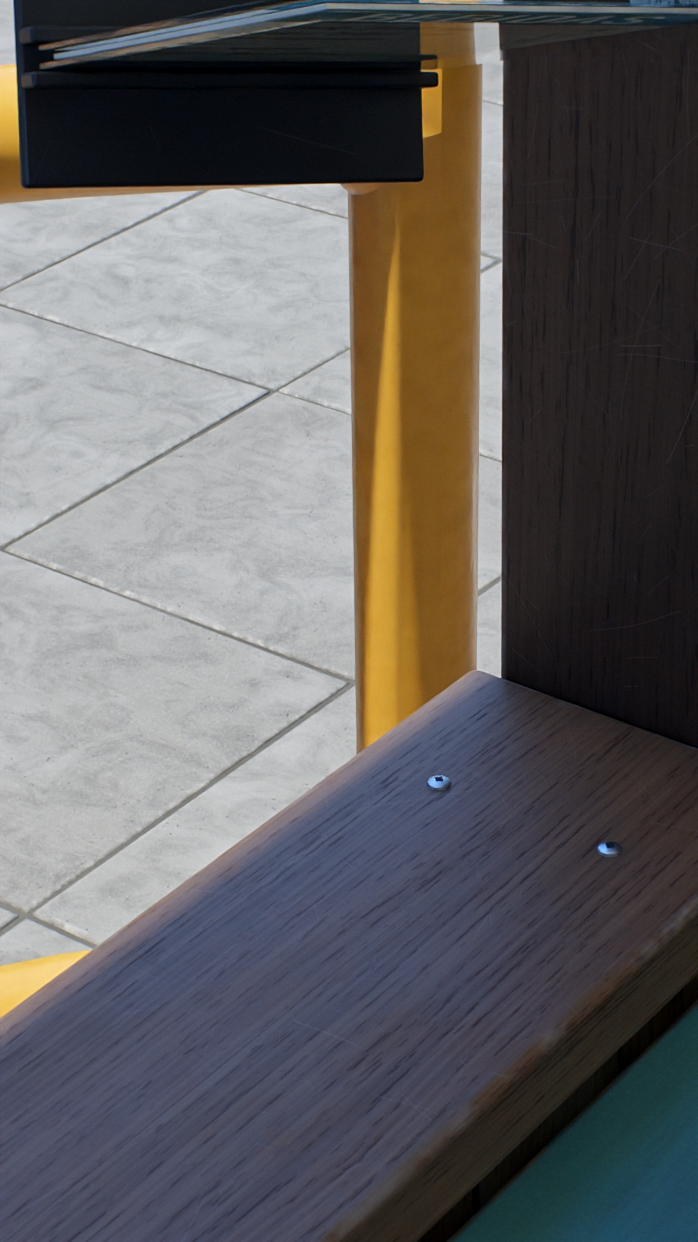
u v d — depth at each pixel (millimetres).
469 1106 916
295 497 3406
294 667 3072
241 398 3643
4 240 4105
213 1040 947
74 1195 882
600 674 1114
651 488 1060
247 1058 938
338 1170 890
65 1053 942
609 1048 982
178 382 3687
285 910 1009
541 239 1042
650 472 1057
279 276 3975
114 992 970
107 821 2826
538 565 1110
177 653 3101
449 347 1732
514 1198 951
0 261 4039
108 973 979
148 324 3844
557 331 1055
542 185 1031
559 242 1037
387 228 1691
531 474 1092
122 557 3286
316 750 2928
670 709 1100
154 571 3257
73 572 3260
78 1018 958
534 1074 941
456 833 1048
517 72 1017
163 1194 882
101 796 2864
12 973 1959
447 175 1676
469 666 1863
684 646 1082
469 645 1854
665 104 985
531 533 1105
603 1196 951
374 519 1796
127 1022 956
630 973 979
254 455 3502
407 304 1712
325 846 1042
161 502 3401
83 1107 918
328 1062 936
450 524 1794
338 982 972
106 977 977
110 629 3147
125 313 3877
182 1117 913
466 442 1775
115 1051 943
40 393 3666
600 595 1097
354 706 3000
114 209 4199
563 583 1106
